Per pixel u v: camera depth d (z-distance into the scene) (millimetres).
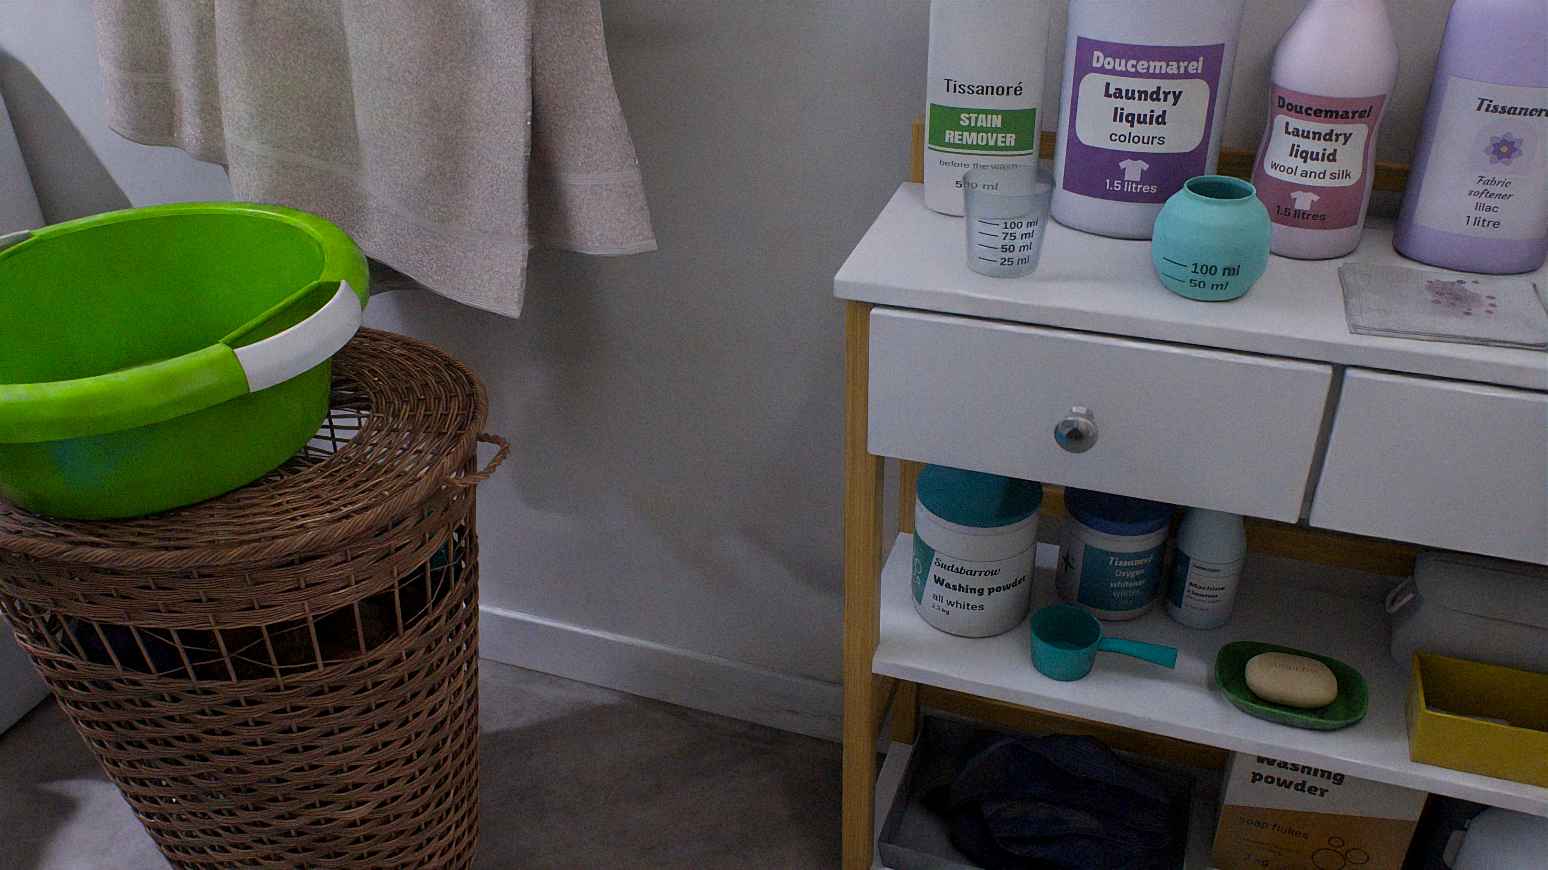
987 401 939
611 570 1534
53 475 936
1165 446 908
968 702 1408
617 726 1574
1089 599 1162
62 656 1077
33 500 965
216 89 1219
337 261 1041
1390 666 1109
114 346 1171
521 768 1518
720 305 1284
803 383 1298
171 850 1270
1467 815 1164
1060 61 1046
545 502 1512
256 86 1150
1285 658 1071
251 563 963
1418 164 904
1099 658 1129
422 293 1409
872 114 1125
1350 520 889
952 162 999
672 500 1442
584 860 1399
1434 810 1199
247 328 943
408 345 1228
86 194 1508
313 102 1176
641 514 1469
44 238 1113
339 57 1156
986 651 1141
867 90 1115
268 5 1122
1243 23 984
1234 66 1002
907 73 1095
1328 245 927
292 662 1122
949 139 991
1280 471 888
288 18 1132
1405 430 842
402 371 1185
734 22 1124
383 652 1080
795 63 1125
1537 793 982
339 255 1051
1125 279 918
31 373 1113
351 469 1039
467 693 1244
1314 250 929
